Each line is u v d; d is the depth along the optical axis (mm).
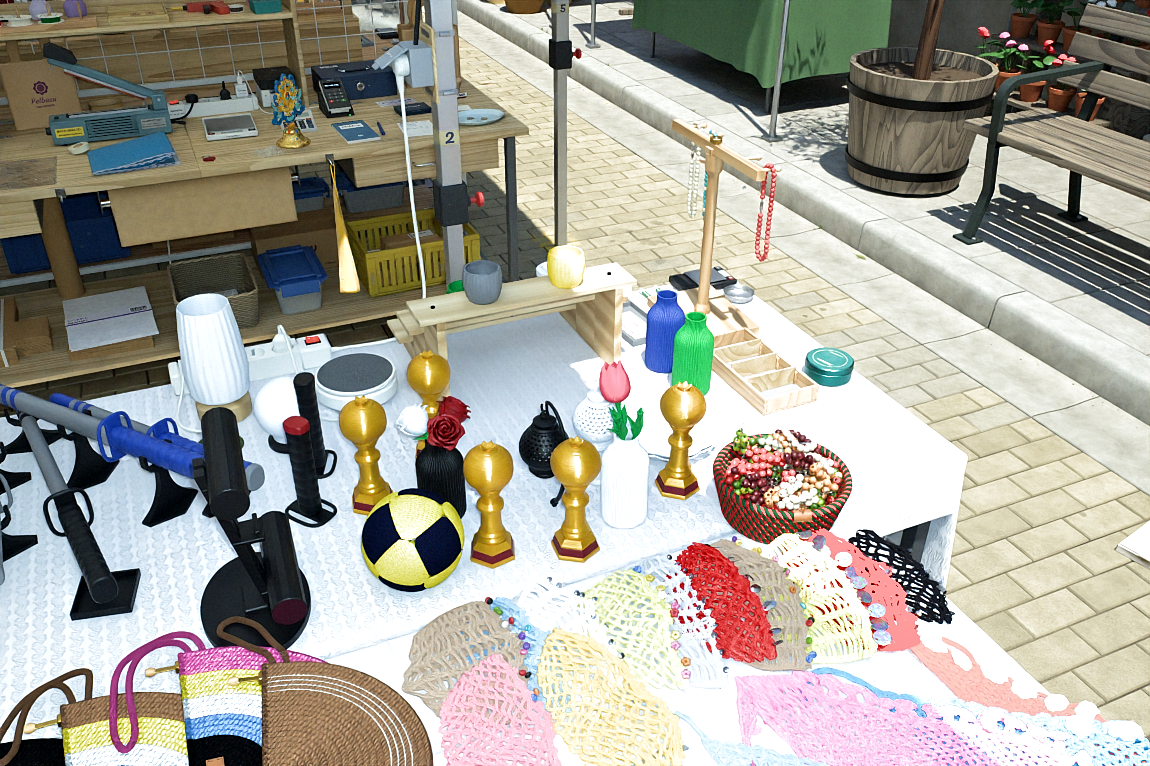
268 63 3485
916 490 1612
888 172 4272
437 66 1740
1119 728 1125
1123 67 3676
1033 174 4591
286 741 1074
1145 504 2698
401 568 1264
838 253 4117
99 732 1094
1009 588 2417
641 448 1410
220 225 2890
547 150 5213
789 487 1389
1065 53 4758
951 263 3743
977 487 2759
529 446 1429
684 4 5806
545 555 1401
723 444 1636
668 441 1488
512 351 1896
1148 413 3029
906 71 4374
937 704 1172
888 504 1599
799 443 1495
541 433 1425
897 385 3220
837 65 5319
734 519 1429
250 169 2809
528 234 4258
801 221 4399
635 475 1399
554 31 2860
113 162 2757
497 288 1659
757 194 4680
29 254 3504
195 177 2757
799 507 1396
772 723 1144
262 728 1088
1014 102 4824
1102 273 3675
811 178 4526
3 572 1274
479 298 1656
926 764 1100
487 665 1184
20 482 1532
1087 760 1091
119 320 3094
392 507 1284
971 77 4293
